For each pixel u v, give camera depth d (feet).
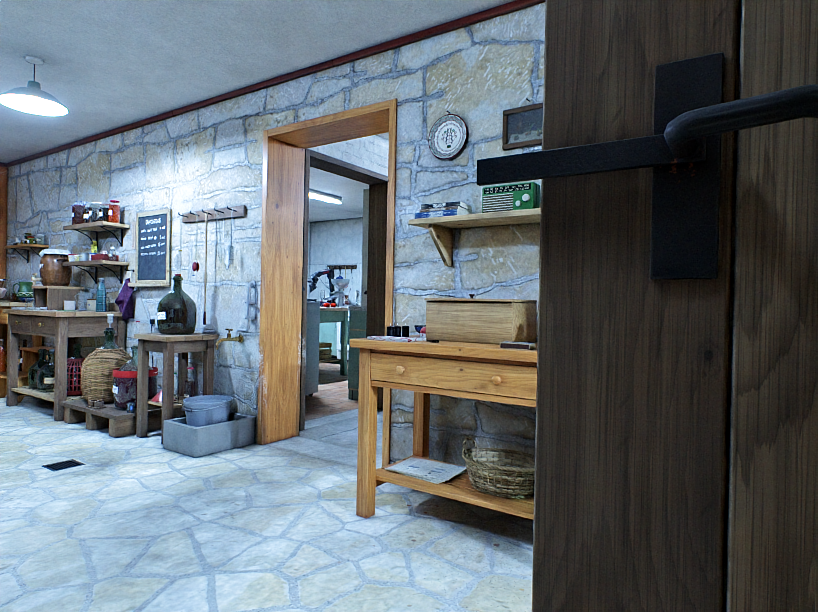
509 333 6.985
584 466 1.296
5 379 15.951
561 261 1.329
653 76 1.220
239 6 8.418
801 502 1.070
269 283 11.349
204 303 12.135
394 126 9.390
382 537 6.971
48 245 17.017
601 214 1.279
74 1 8.385
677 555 1.188
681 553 1.184
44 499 8.034
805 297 1.069
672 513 1.194
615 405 1.259
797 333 1.075
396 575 6.000
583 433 1.298
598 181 1.283
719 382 1.147
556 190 1.337
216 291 12.229
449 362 6.822
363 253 16.570
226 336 12.028
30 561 6.153
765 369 1.103
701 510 1.163
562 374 1.326
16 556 6.268
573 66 1.316
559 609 1.327
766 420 1.102
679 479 1.186
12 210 18.634
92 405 12.297
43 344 17.225
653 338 1.216
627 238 1.247
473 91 8.566
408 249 9.254
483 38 8.482
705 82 1.156
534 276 7.981
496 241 8.322
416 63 9.191
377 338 7.460
